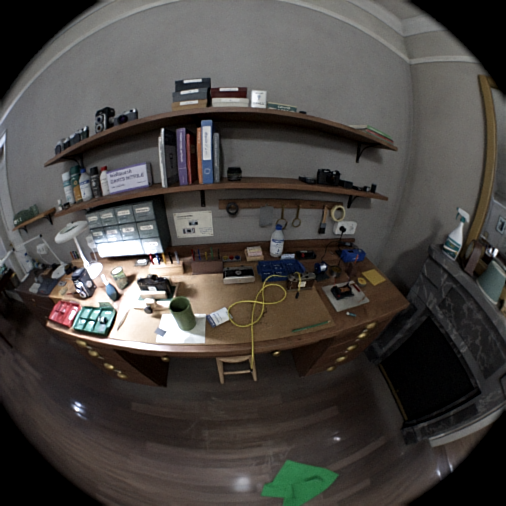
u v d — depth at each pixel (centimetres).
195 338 51.0
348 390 86.4
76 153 44.7
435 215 69.2
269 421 73.4
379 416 60.6
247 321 58.6
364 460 33.5
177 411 73.1
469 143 25.7
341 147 75.5
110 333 45.4
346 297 67.3
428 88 32.7
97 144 48.2
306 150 75.4
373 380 88.2
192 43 34.2
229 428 68.2
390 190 93.3
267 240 101.2
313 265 89.6
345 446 48.7
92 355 48.6
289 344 52.2
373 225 107.7
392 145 57.5
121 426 48.6
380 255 126.9
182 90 41.1
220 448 54.9
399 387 68.7
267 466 44.5
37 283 55.3
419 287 69.2
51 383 40.4
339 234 107.1
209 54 40.5
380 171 84.9
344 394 84.3
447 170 50.9
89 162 55.4
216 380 98.1
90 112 39.6
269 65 47.9
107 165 60.2
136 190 60.5
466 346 27.7
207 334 52.9
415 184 81.7
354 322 57.1
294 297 69.2
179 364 105.0
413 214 89.1
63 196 58.3
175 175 67.7
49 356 60.3
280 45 40.3
